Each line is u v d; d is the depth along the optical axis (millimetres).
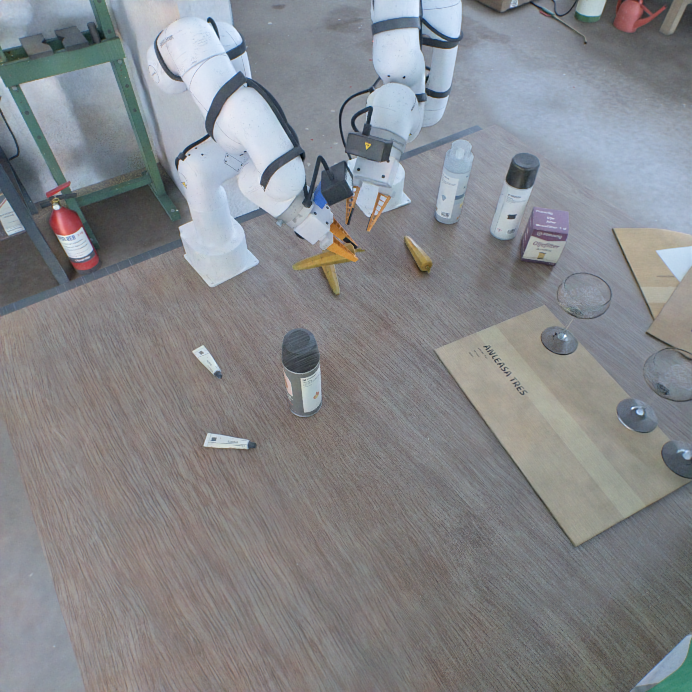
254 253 1245
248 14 3778
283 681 739
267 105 785
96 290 1169
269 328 1112
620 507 889
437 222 1320
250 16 3759
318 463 933
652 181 2680
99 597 799
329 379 1038
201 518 872
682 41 3619
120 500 889
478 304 1160
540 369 1054
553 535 864
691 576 829
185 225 1188
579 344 1093
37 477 911
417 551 846
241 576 820
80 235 2105
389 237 1284
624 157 2801
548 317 1135
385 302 1160
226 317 1128
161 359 1061
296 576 821
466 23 3740
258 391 1019
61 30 1923
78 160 2489
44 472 916
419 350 1083
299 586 812
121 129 2498
